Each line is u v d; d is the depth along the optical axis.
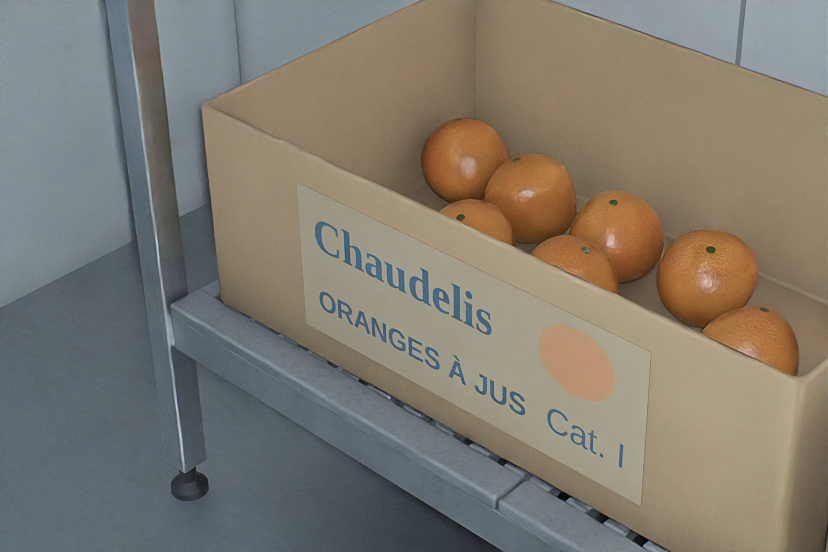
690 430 1.021
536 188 1.329
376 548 1.383
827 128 1.227
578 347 1.058
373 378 1.225
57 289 1.702
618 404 1.055
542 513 1.115
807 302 1.297
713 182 1.322
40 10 1.579
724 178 1.313
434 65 1.407
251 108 1.265
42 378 1.581
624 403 1.051
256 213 1.238
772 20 1.290
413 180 1.443
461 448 1.172
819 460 1.002
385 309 1.179
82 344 1.624
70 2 1.600
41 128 1.631
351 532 1.400
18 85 1.593
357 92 1.347
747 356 0.967
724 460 1.012
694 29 1.346
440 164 1.390
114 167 1.717
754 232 1.315
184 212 1.813
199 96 1.766
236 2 1.752
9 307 1.678
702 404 1.004
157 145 1.256
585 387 1.069
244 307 1.303
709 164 1.317
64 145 1.660
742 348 1.153
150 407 1.542
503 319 1.096
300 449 1.488
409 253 1.134
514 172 1.340
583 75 1.368
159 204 1.280
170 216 1.293
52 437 1.510
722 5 1.317
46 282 1.709
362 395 1.223
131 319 1.656
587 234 1.287
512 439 1.144
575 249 1.238
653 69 1.315
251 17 1.745
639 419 1.047
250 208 1.241
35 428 1.521
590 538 1.095
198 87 1.760
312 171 1.170
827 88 1.280
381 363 1.210
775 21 1.288
